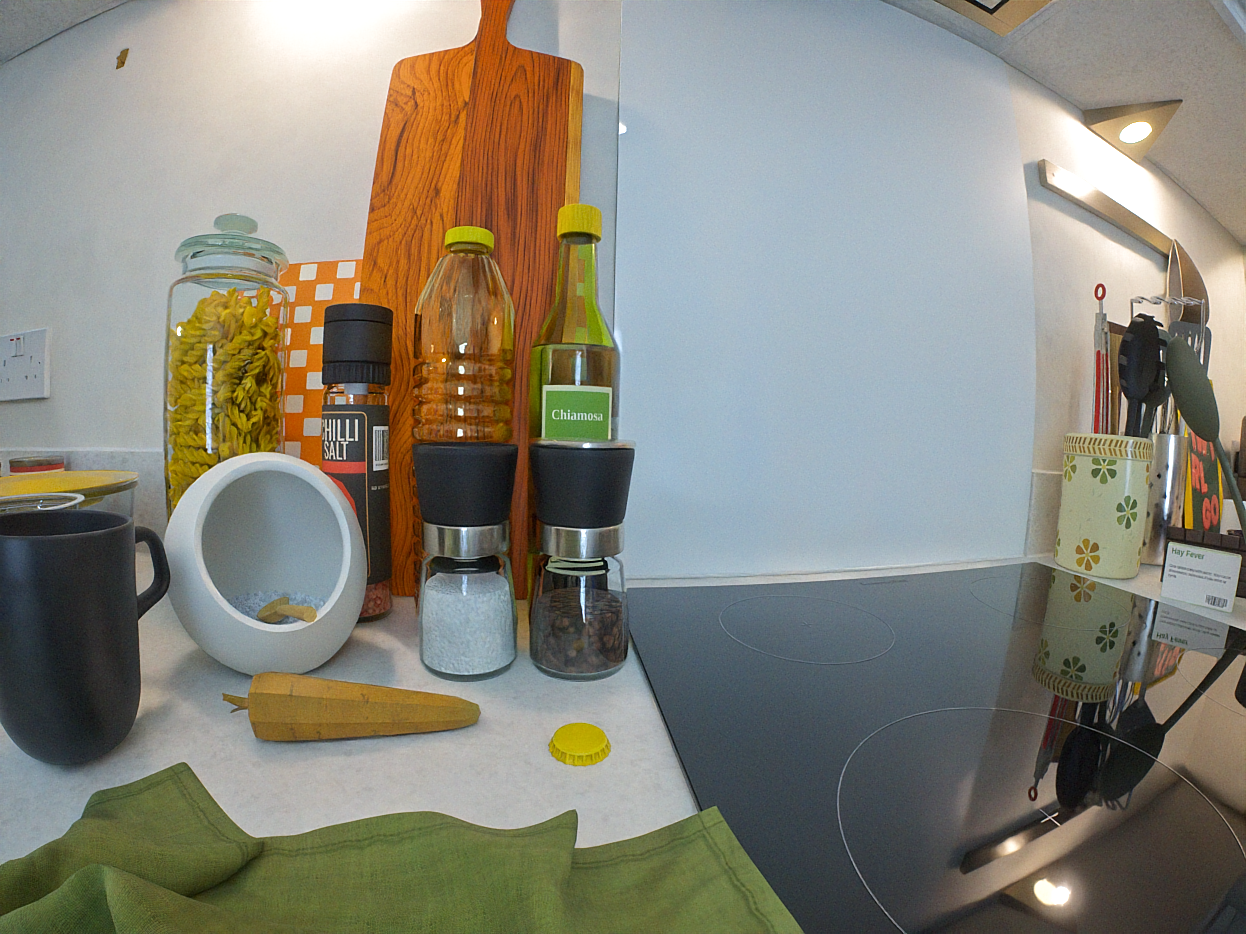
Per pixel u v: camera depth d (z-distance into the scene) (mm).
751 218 503
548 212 445
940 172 524
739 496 528
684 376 511
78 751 135
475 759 221
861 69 501
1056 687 241
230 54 422
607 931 128
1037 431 581
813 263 515
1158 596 373
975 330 547
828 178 509
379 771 202
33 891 57
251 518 317
